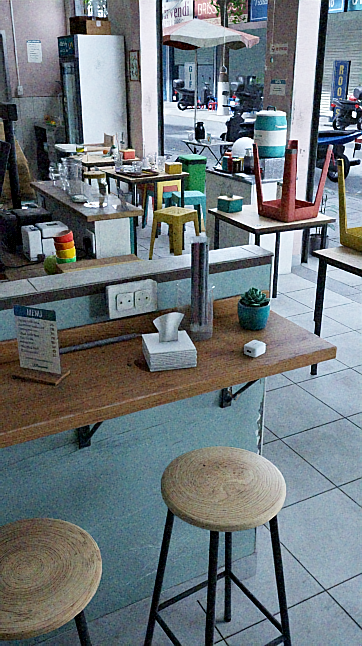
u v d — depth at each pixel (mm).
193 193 6033
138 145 7402
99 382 1283
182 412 1687
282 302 4494
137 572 1823
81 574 1187
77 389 1256
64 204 2592
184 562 1905
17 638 1073
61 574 1188
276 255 4439
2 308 1340
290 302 4493
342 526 2307
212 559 1375
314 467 2648
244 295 1556
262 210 3902
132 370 1334
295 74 4650
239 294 1637
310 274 5095
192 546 1897
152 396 1239
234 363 1364
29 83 8884
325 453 2742
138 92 7129
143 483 1711
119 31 7283
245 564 2042
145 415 1630
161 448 1697
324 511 2385
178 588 1926
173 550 1863
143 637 1861
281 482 1447
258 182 3852
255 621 1914
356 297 4586
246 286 1639
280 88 4817
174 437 1705
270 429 2924
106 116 7332
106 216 2398
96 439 1582
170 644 1838
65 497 1600
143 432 1647
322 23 4667
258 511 1353
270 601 1985
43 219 2541
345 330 4015
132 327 1493
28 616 1097
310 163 5076
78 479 1600
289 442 2823
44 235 2388
